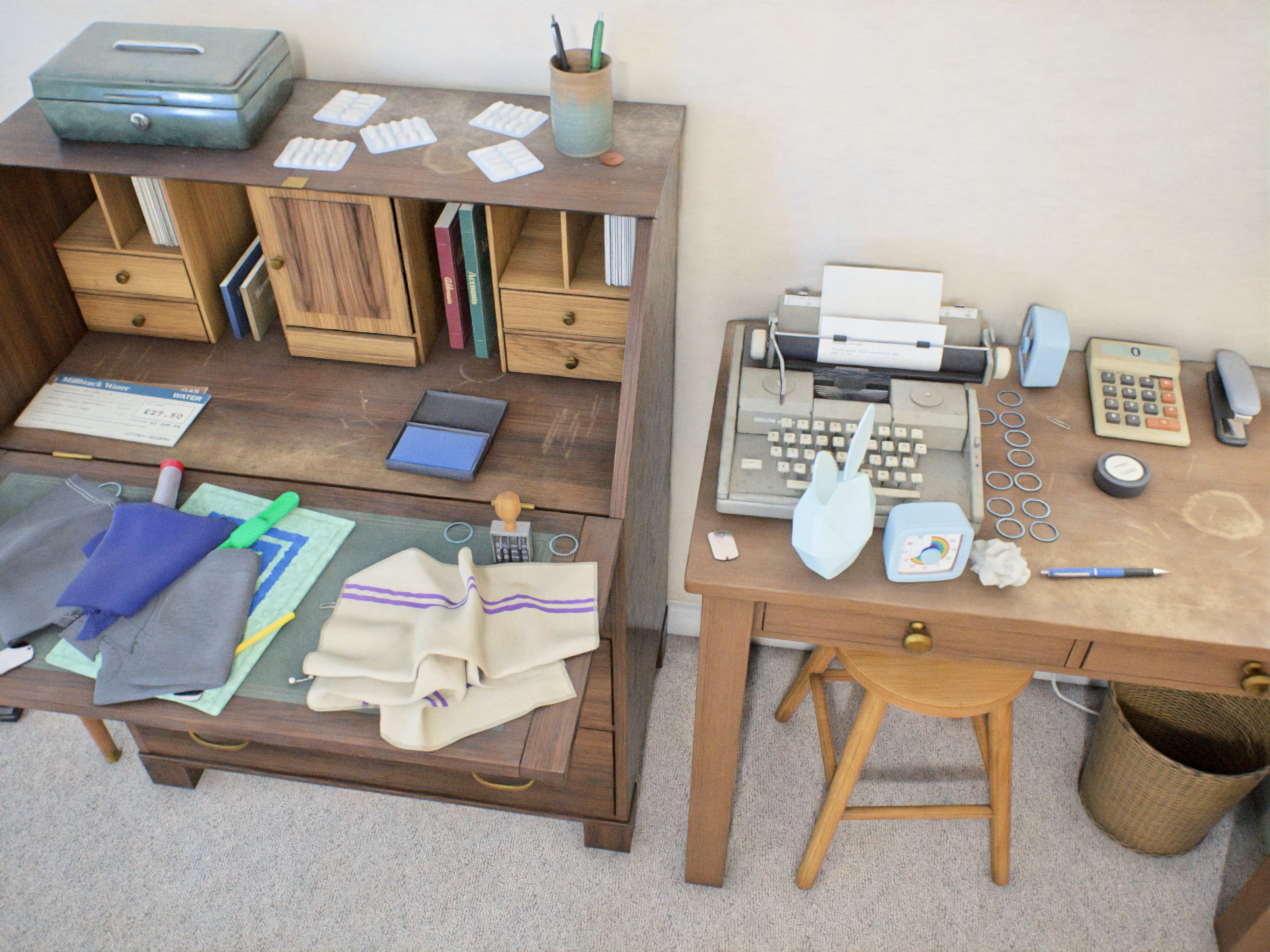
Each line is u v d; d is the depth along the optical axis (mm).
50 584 1200
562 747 1060
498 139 1327
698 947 1683
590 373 1448
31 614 1163
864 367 1403
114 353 1501
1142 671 1283
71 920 1714
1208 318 1501
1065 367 1518
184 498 1301
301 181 1255
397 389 1446
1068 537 1289
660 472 1652
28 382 1426
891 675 1494
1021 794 1869
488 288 1455
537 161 1284
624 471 1271
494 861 1783
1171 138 1345
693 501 1884
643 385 1317
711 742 1482
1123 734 1661
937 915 1719
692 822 1628
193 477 1327
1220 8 1239
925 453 1306
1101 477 1337
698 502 1331
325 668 1107
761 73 1369
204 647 1127
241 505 1287
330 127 1350
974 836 1814
